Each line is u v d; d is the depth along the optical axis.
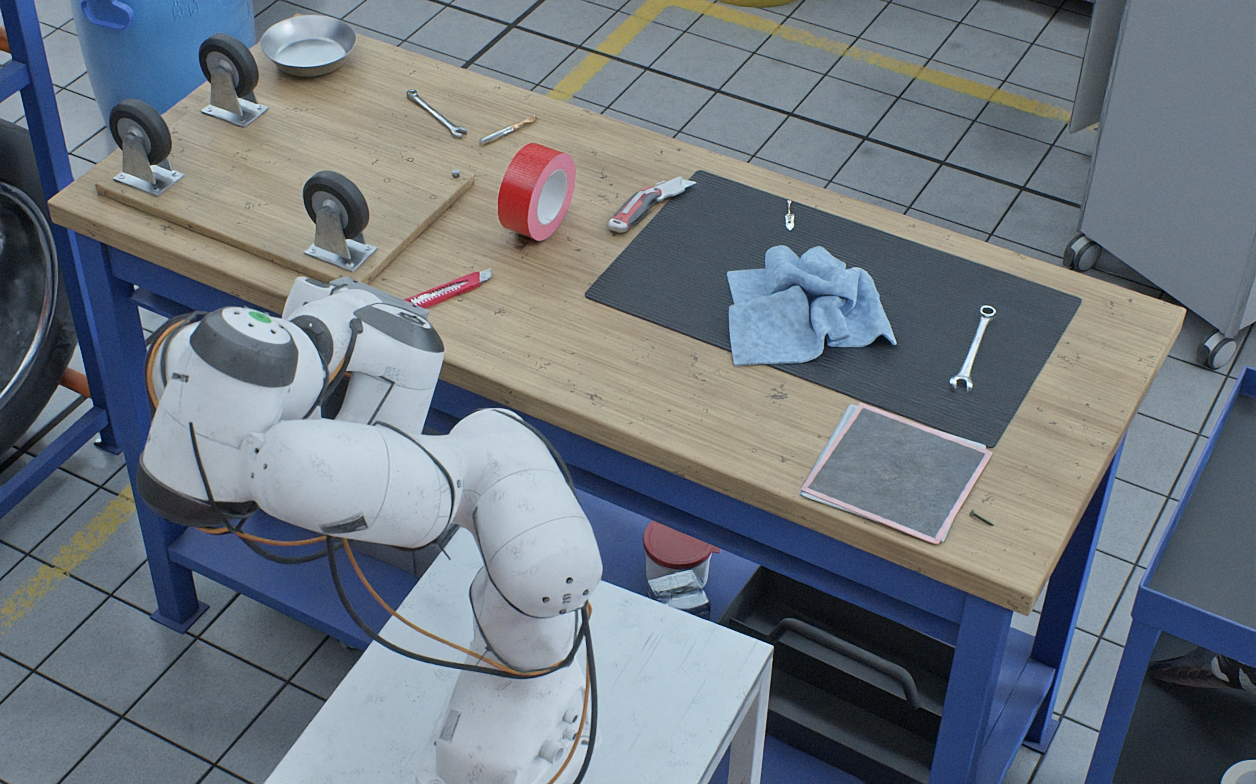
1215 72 3.552
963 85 4.612
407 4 4.862
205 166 2.764
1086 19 4.847
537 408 2.442
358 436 1.778
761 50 4.719
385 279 2.603
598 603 2.284
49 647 3.270
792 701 2.945
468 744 2.040
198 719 3.159
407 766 2.103
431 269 2.621
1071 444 2.376
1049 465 2.347
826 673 2.932
